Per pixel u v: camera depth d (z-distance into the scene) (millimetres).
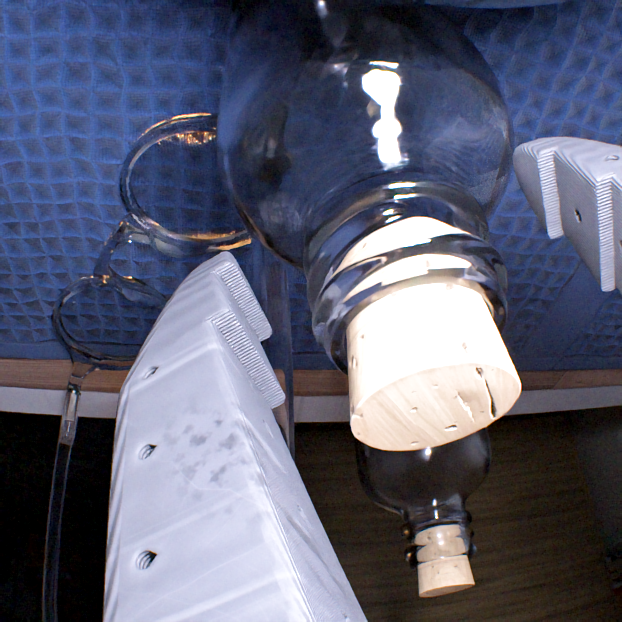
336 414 265
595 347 230
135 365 50
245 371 54
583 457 915
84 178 142
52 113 124
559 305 203
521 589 700
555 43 117
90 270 169
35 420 1771
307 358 216
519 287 192
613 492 807
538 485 817
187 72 121
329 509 772
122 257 166
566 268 186
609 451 834
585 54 119
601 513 833
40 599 3024
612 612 668
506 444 865
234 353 54
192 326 51
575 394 276
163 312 57
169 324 53
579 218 53
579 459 870
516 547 746
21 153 132
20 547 3100
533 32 115
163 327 53
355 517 767
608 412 848
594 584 702
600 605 677
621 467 793
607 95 129
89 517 2602
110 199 148
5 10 99
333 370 229
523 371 244
